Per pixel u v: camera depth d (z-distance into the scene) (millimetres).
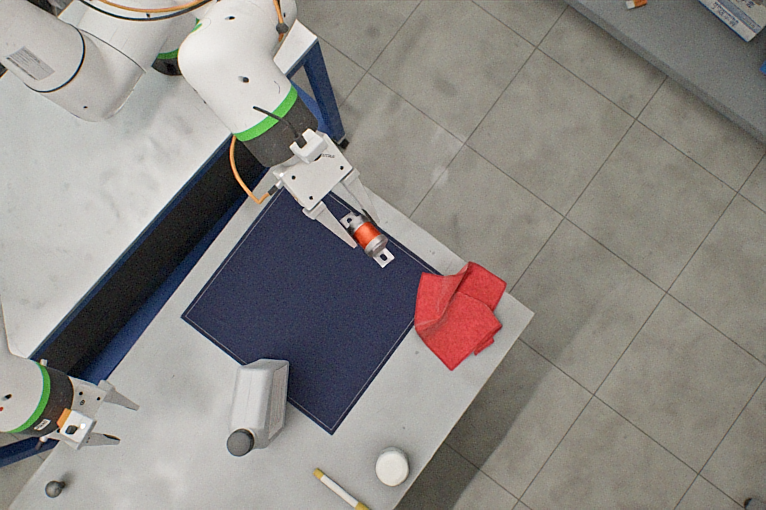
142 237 1443
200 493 1358
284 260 1398
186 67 866
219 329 1386
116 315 1919
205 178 1953
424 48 2316
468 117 2293
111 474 1363
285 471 1361
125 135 1432
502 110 2294
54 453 1367
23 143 1432
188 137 1431
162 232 1939
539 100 2297
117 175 1425
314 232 1403
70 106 1195
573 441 2195
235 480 1360
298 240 1401
